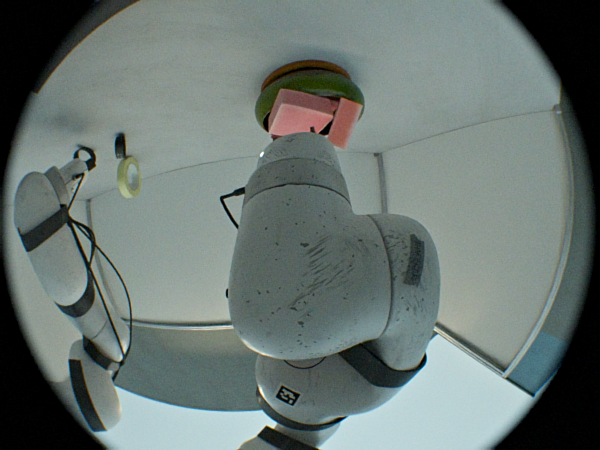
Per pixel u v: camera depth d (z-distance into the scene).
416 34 0.078
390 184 0.723
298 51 0.140
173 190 0.572
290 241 0.069
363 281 0.058
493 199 0.256
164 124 0.231
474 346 0.254
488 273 0.273
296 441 0.072
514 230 0.190
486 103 0.143
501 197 0.227
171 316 0.615
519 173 0.155
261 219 0.077
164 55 0.084
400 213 0.686
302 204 0.078
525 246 0.151
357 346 0.081
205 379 0.793
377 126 0.405
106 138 0.161
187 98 0.185
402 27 0.076
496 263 0.248
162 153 0.363
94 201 0.444
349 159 0.722
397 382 0.058
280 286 0.061
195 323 0.648
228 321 0.684
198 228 0.615
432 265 0.060
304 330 0.054
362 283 0.058
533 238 0.125
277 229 0.072
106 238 0.489
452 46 0.068
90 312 0.081
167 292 0.603
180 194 0.581
